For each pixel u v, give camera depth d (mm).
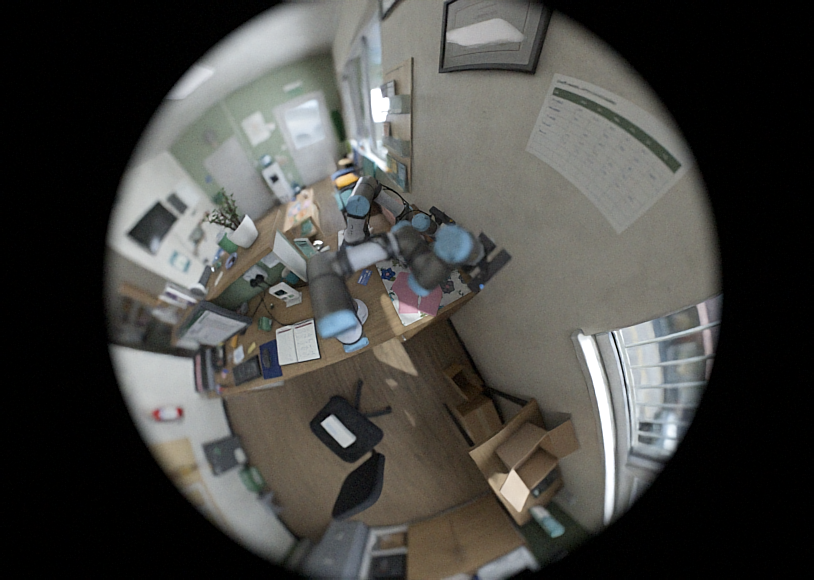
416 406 1033
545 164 177
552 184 191
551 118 90
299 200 1600
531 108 106
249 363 453
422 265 290
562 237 231
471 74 120
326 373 1117
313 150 1939
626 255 86
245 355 482
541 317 380
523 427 369
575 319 248
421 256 295
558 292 293
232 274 340
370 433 594
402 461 757
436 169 558
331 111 1358
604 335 179
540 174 205
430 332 1322
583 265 197
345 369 1151
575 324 249
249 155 1063
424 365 1197
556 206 211
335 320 209
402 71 219
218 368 361
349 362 1182
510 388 675
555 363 336
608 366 152
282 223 2021
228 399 668
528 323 449
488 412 802
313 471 553
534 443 247
